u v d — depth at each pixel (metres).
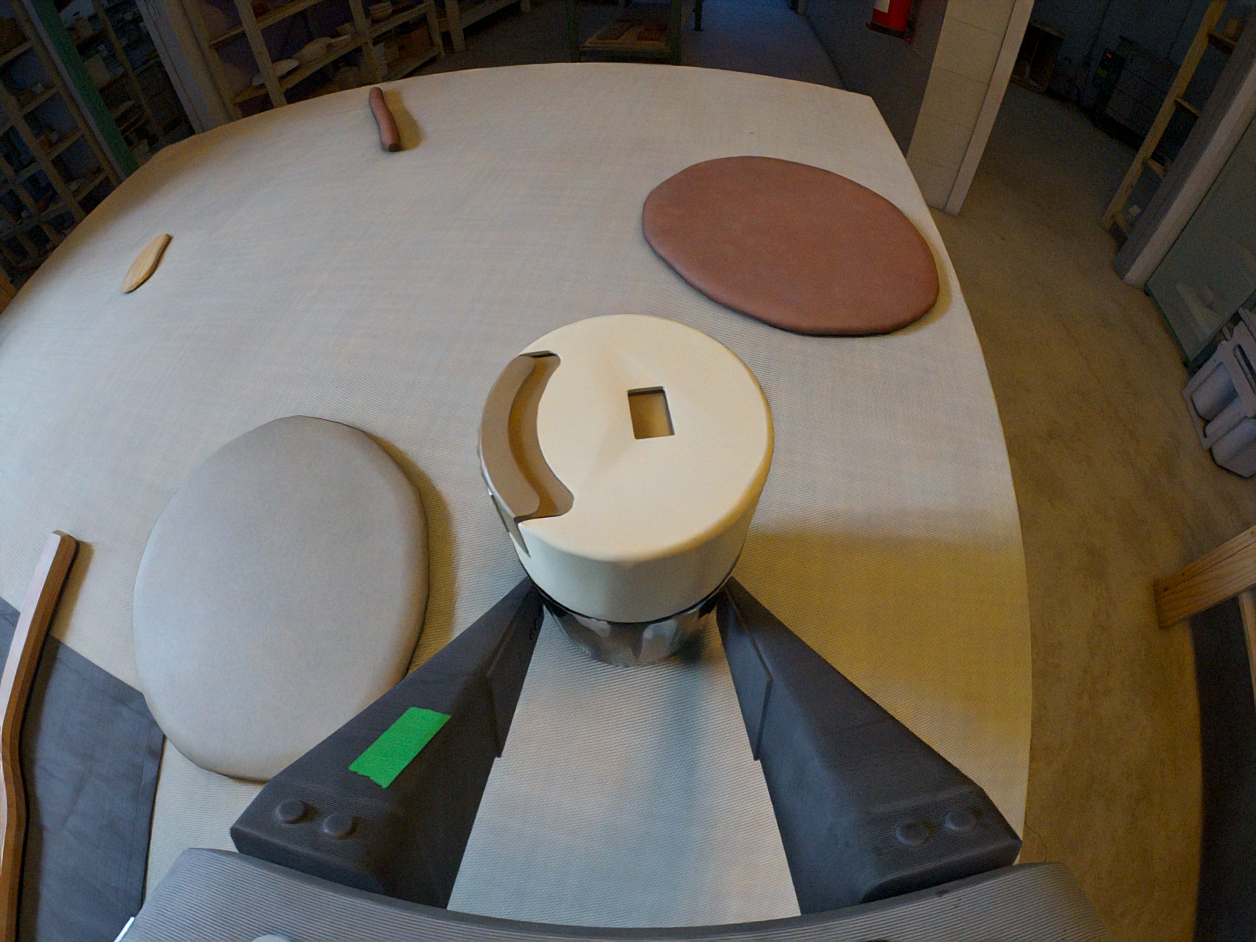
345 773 0.061
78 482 0.230
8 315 0.397
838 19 2.509
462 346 0.259
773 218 0.298
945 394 0.233
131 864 0.120
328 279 0.301
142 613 0.178
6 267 2.552
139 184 0.532
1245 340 0.867
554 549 0.089
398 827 0.053
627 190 0.330
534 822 0.150
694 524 0.087
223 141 0.540
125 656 0.174
